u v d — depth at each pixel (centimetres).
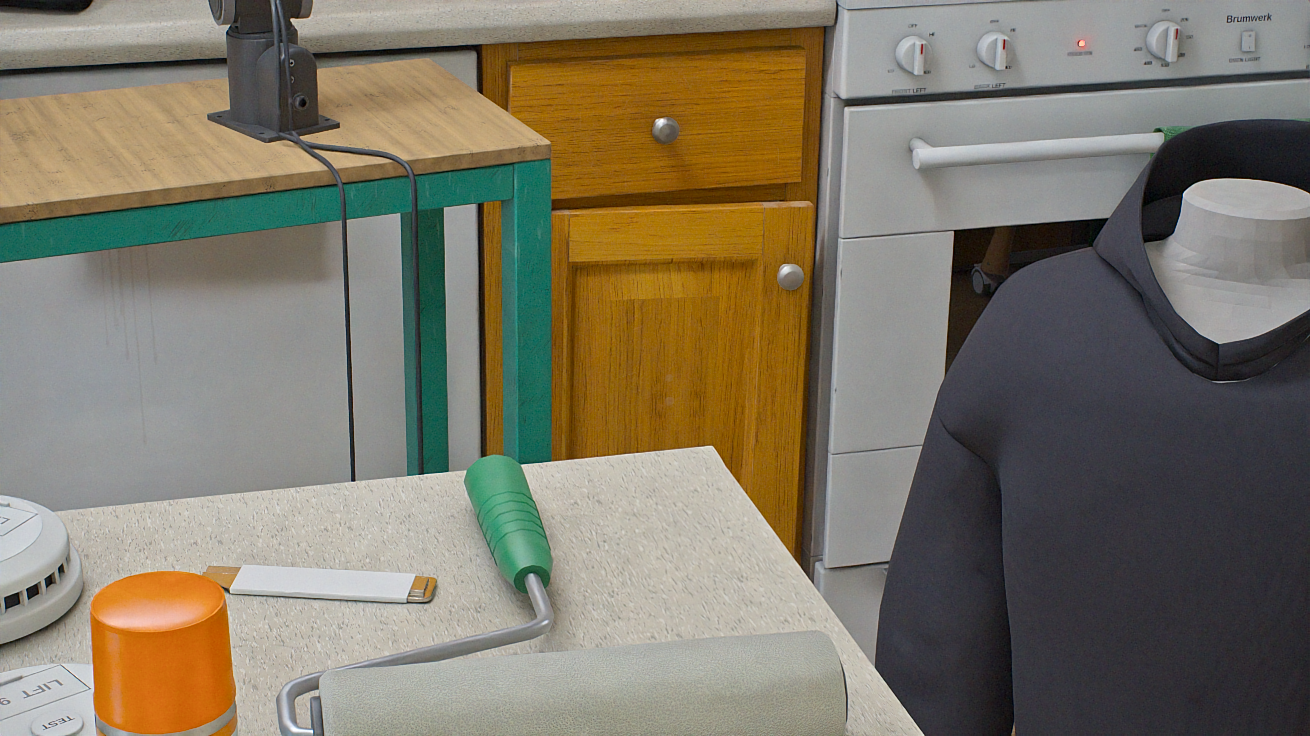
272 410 252.9
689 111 251.4
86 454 249.0
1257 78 268.4
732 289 258.7
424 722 99.4
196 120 212.7
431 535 126.3
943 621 219.5
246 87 208.7
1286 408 196.7
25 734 99.5
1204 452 199.6
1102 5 256.3
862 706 110.1
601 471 134.0
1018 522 210.6
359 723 98.9
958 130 255.7
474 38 240.5
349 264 249.2
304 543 125.1
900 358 264.2
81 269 241.4
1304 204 199.9
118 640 83.0
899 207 257.2
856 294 259.7
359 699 99.4
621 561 123.7
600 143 250.0
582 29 243.2
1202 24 260.5
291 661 113.2
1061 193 262.1
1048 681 214.0
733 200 258.9
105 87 234.6
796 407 265.1
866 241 257.6
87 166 199.1
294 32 209.7
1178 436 200.2
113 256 241.8
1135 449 201.9
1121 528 204.6
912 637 221.4
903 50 249.9
